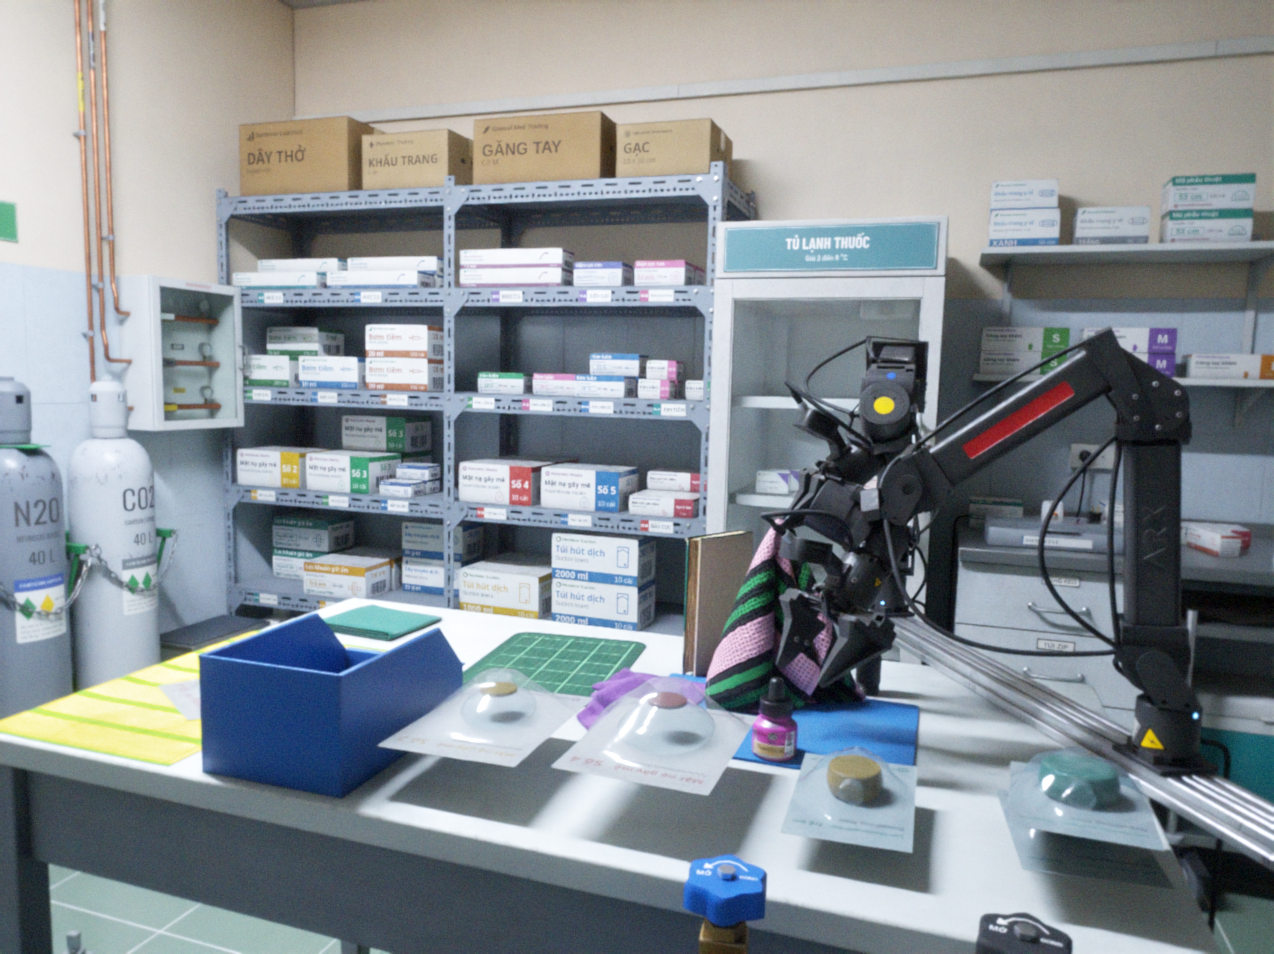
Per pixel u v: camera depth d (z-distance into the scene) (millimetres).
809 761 915
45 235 2652
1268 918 2295
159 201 3021
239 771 921
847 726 1097
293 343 3364
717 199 2622
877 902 732
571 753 861
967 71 2787
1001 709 1181
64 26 2668
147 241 2986
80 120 2694
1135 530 920
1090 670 2333
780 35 2977
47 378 2683
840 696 1195
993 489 2903
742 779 952
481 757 864
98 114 2790
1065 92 2728
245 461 3284
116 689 1167
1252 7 2558
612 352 3271
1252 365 2416
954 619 2547
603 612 2890
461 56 3348
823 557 996
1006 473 2885
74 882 2316
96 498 2620
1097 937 692
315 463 3191
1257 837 809
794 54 2968
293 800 885
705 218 3090
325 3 3486
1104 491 2800
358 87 3499
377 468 3158
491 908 853
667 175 2668
